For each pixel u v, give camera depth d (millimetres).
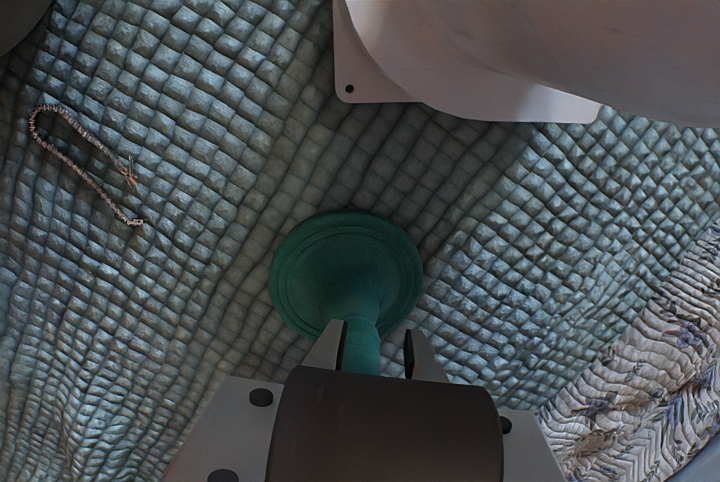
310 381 85
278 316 304
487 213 287
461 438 75
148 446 359
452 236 293
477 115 179
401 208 280
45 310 291
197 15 217
